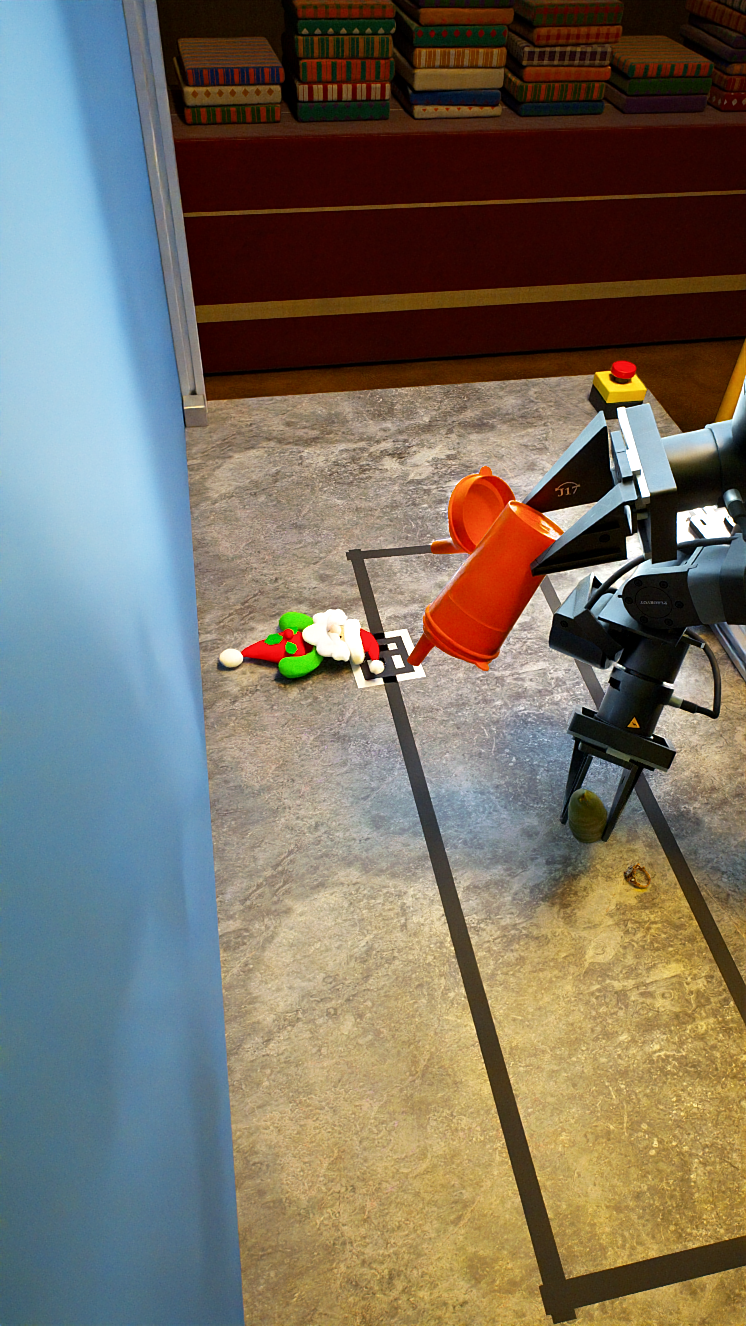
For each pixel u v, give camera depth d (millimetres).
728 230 3061
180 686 696
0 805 182
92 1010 246
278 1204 655
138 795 388
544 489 676
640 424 617
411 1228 647
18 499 229
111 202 590
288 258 2832
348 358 3136
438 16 2529
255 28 4374
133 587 460
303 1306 612
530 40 2646
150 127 1114
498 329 3169
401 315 3055
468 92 2694
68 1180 201
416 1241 641
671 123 2782
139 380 647
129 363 584
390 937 805
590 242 2994
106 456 413
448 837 882
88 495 346
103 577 360
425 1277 626
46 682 237
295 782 923
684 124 2782
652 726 815
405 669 1041
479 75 2666
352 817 895
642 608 770
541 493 679
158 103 1096
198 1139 461
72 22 483
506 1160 680
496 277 3020
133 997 315
